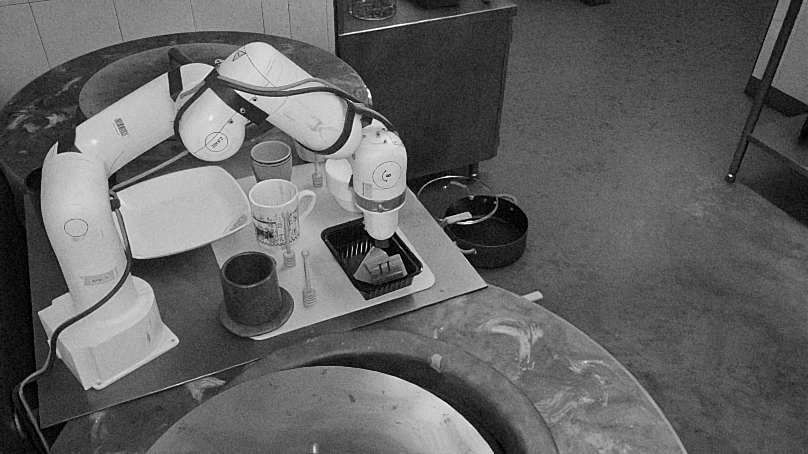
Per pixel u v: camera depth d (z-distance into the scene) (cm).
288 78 85.0
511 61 389.2
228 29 206.3
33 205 118.8
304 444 84.8
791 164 269.1
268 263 106.4
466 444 86.1
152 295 100.6
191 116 84.2
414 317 109.0
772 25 339.4
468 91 262.9
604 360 102.8
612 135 327.9
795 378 215.5
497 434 94.8
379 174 97.4
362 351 99.5
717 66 387.7
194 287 113.0
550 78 373.4
